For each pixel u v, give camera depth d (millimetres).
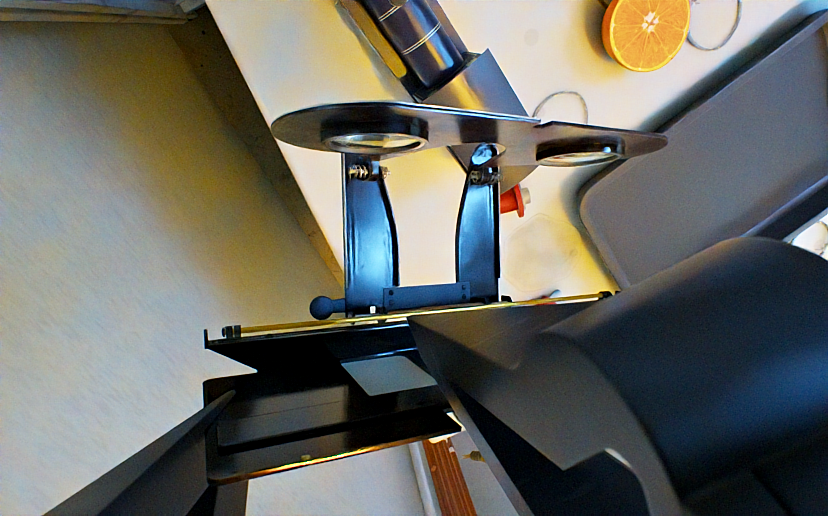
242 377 105
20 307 338
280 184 1237
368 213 147
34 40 525
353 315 137
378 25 323
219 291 648
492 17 370
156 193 617
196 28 1046
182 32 1043
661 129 432
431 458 1063
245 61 347
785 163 490
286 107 367
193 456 75
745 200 500
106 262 453
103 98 609
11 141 413
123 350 416
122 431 370
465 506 1148
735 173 481
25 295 348
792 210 512
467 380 68
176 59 991
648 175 460
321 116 91
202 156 849
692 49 417
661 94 430
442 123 99
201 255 651
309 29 346
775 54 401
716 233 511
